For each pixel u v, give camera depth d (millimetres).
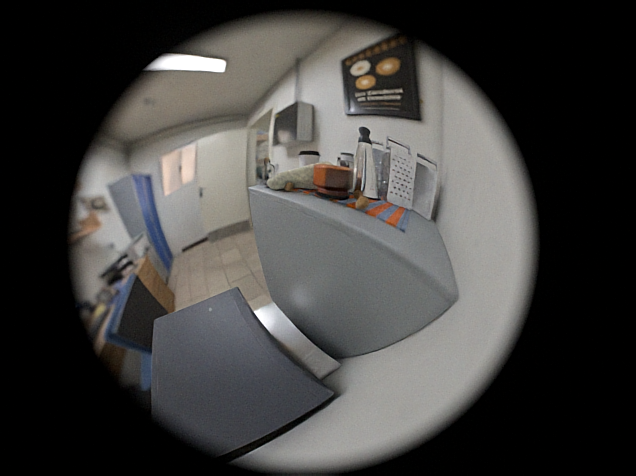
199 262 1470
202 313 170
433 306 66
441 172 163
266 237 402
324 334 349
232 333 157
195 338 108
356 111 287
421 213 264
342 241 174
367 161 241
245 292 1196
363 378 86
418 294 90
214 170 1329
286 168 968
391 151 204
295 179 276
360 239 149
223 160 1328
